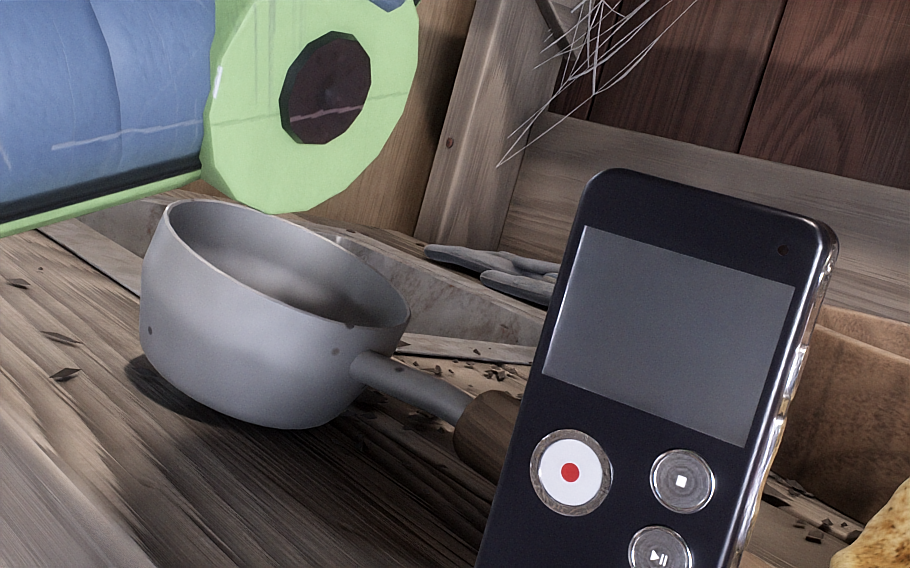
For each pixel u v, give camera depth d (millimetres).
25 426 282
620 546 172
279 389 311
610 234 173
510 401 288
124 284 465
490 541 182
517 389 482
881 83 893
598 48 1120
